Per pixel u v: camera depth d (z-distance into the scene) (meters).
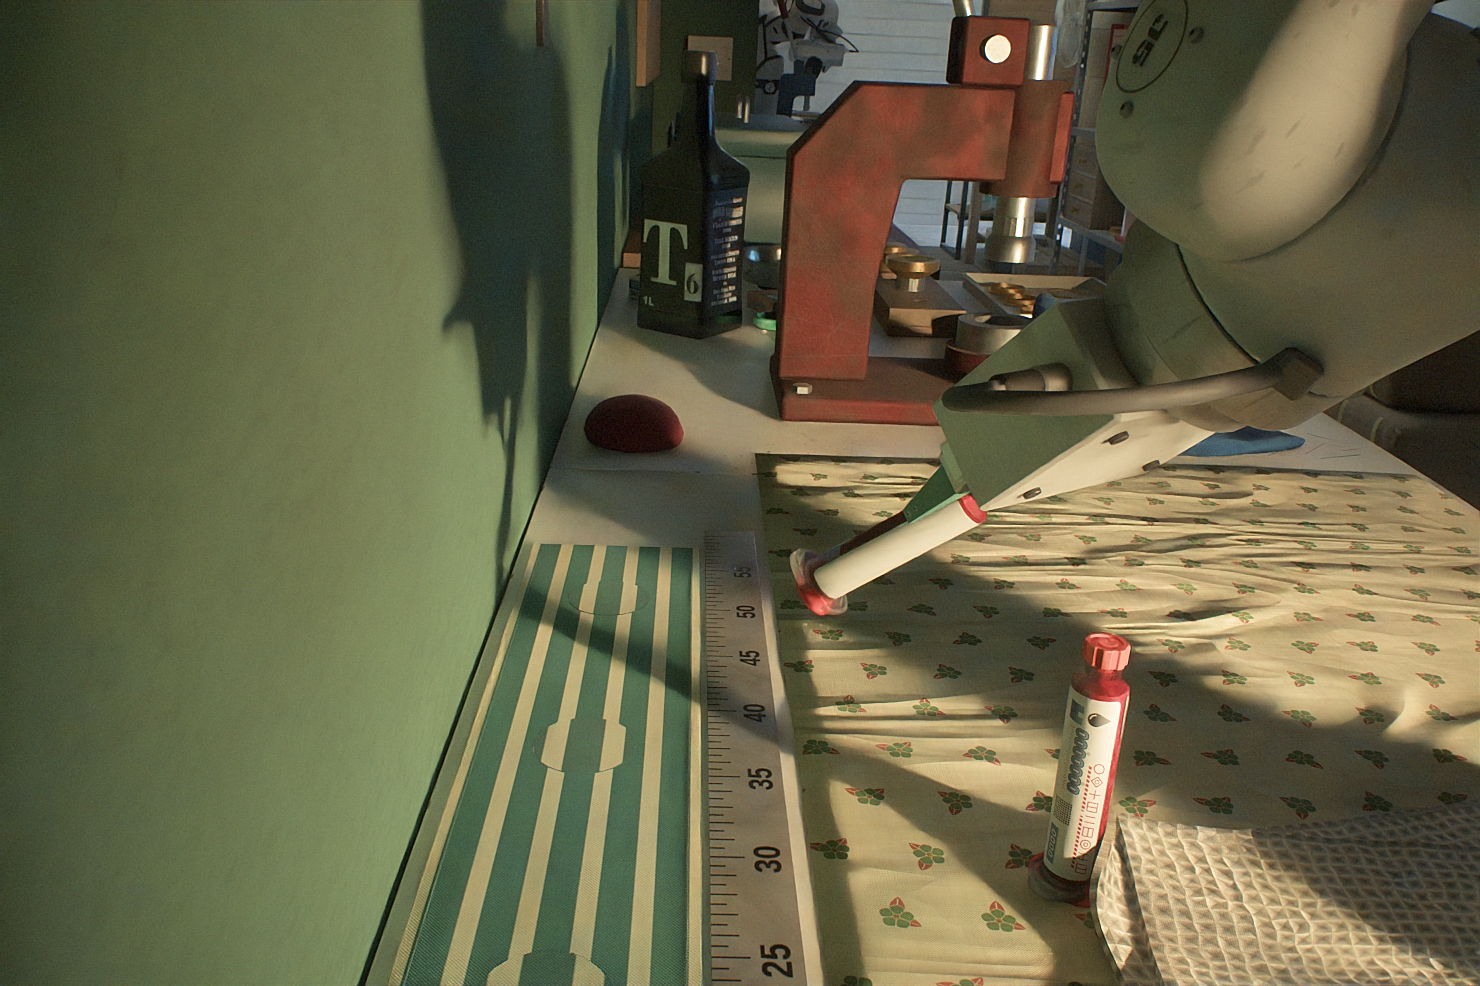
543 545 0.689
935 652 0.591
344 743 0.347
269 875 0.286
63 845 0.185
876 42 8.195
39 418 0.175
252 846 0.273
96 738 0.196
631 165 1.858
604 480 0.804
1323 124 0.258
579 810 0.454
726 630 0.600
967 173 0.936
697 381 1.055
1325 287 0.294
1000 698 0.552
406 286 0.403
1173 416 0.365
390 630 0.397
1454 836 0.458
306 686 0.310
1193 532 0.762
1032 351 0.365
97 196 0.190
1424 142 0.264
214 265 0.240
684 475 0.821
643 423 0.860
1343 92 0.254
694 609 0.619
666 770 0.481
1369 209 0.271
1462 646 0.624
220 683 0.251
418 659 0.442
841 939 0.398
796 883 0.425
